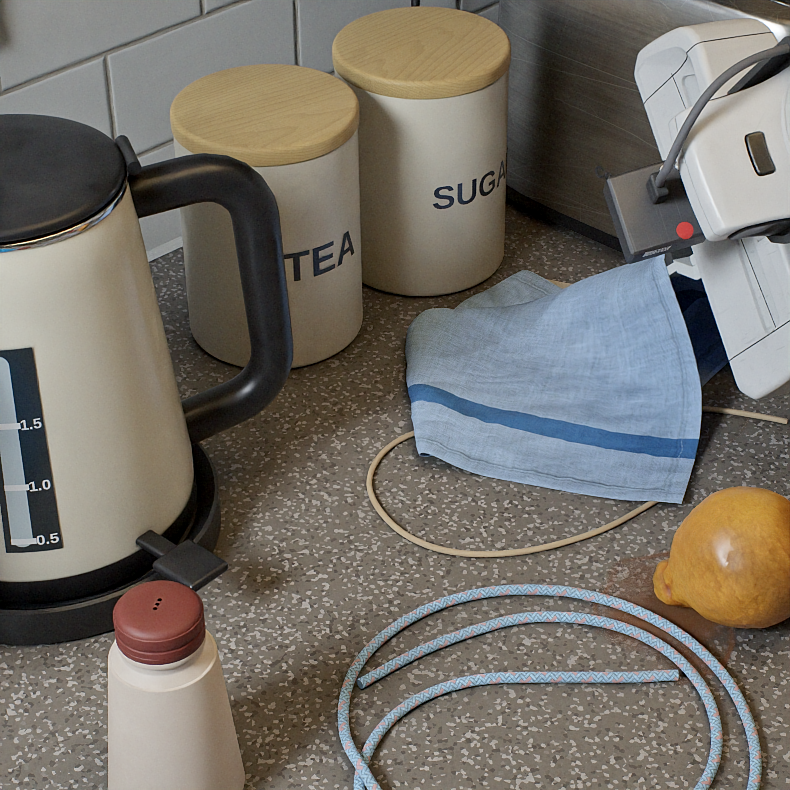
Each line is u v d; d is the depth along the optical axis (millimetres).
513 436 1087
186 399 1016
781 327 991
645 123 1178
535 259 1248
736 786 876
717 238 919
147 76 1188
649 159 1188
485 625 958
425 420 1086
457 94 1131
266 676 938
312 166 1075
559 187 1253
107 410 920
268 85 1121
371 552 1012
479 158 1167
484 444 1082
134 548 963
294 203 1083
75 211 871
